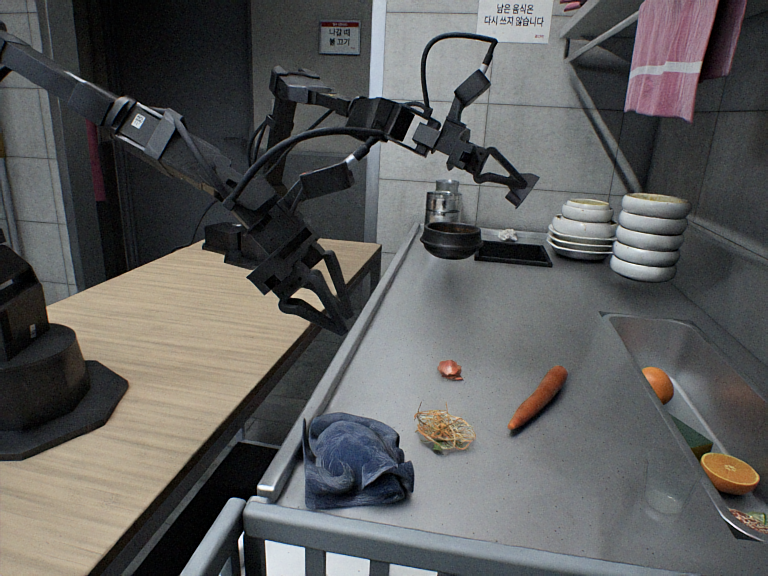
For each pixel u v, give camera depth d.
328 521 0.313
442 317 0.955
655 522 0.480
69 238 1.979
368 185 1.701
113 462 0.507
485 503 0.498
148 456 0.519
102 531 0.424
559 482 0.531
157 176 3.348
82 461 0.506
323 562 0.324
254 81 2.963
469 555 0.296
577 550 0.446
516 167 1.599
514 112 1.550
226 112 3.131
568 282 1.196
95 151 3.124
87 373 0.612
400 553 0.304
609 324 0.960
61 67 0.488
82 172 1.960
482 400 0.681
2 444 0.510
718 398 0.832
